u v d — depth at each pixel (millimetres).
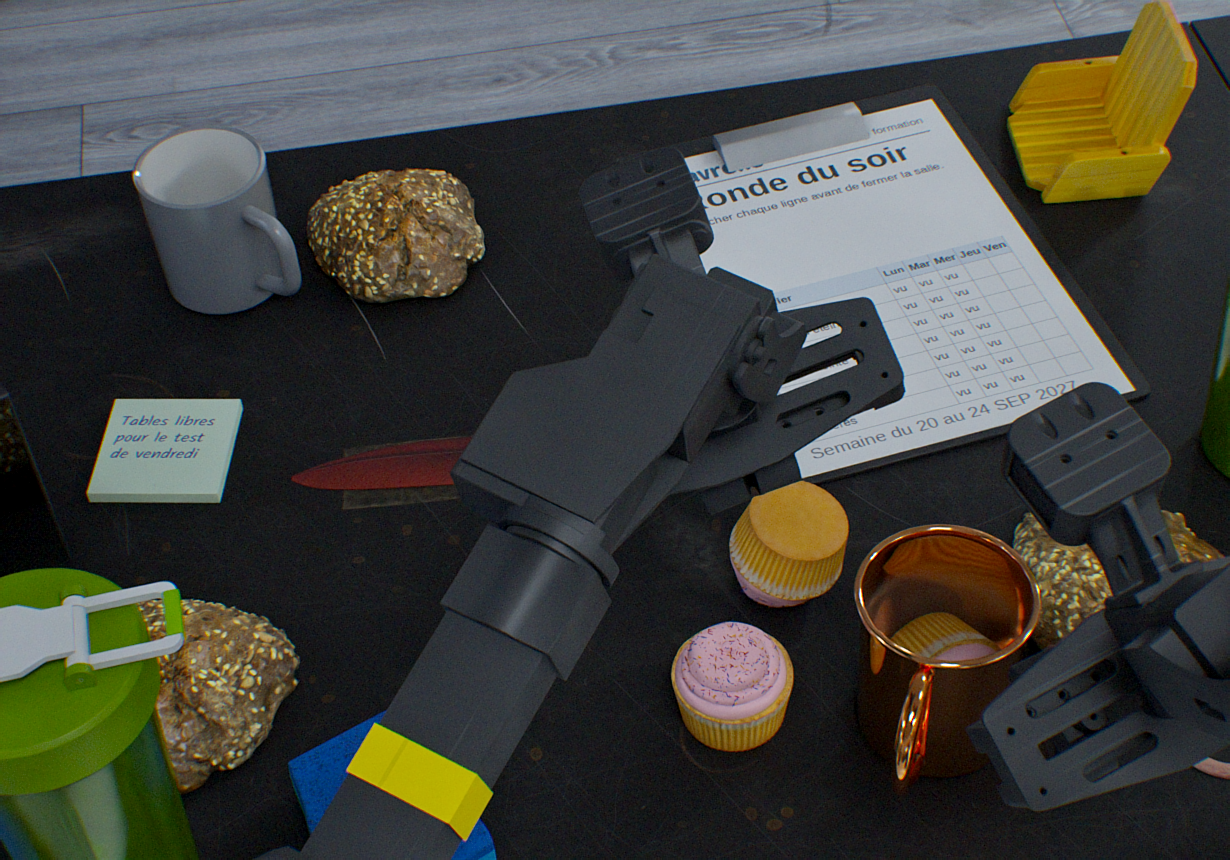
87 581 867
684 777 1027
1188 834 992
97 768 833
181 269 1253
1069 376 1202
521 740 1047
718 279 792
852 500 1149
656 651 1082
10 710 823
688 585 1112
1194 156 1339
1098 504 729
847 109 1371
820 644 1080
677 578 1116
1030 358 1214
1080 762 753
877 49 2661
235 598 1122
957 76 1411
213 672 1045
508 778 1032
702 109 1401
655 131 1387
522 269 1297
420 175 1321
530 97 2629
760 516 1066
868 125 1373
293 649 1082
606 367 726
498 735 682
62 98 2673
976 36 2668
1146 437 742
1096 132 1348
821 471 1160
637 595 1109
